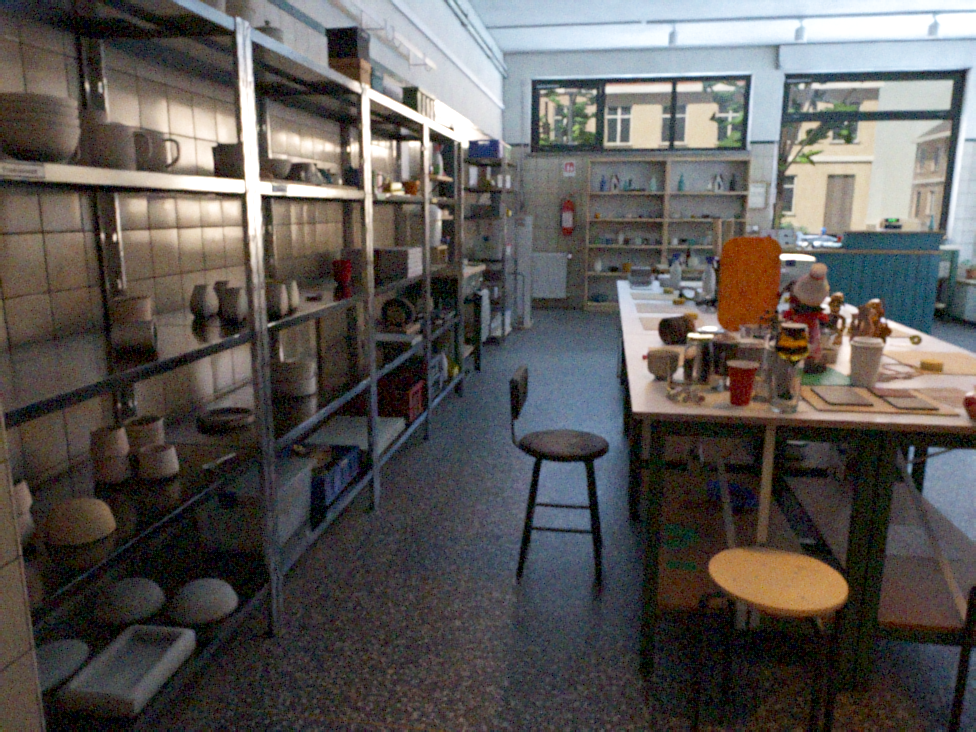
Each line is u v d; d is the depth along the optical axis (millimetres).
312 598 2489
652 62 9332
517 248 7991
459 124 7004
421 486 3509
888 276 7213
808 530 3035
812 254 7282
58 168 1313
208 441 2238
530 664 2129
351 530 3022
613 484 3543
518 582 2601
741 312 3137
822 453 3331
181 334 1984
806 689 2021
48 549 1520
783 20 7899
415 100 3946
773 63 9118
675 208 9628
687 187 9554
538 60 9539
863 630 1971
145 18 1861
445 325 4553
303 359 3488
